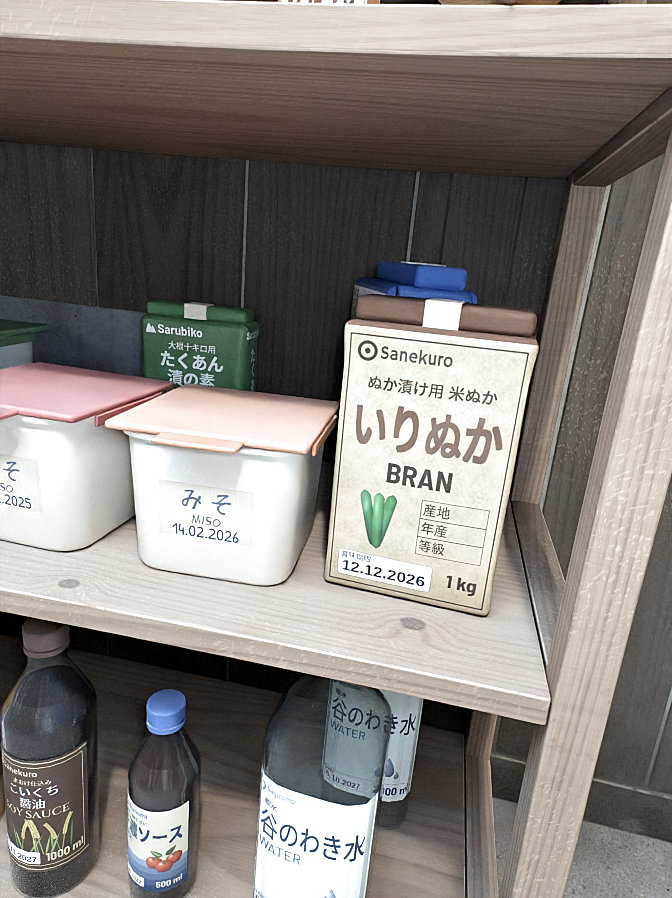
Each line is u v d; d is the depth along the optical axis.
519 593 0.490
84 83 0.410
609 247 0.642
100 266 0.763
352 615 0.439
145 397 0.526
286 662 0.404
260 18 0.301
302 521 0.489
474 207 0.655
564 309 0.628
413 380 0.413
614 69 0.292
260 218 0.707
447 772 0.768
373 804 0.502
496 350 0.392
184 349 0.637
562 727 0.375
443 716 0.844
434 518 0.434
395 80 0.336
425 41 0.289
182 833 0.566
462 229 0.663
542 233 0.651
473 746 0.797
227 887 0.611
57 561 0.478
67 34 0.322
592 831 0.826
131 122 0.529
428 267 0.510
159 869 0.567
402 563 0.452
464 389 0.405
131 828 0.566
